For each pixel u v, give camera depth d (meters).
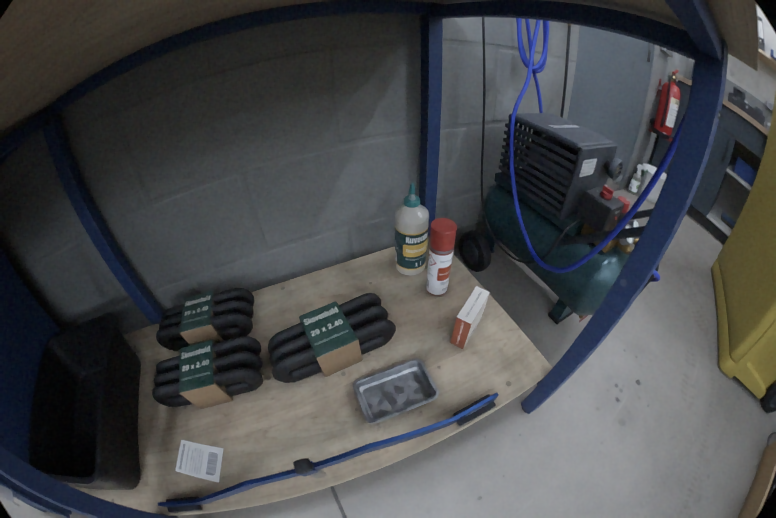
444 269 0.673
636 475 0.422
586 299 0.632
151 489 0.344
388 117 0.694
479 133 0.835
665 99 1.030
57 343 0.439
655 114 1.219
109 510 0.182
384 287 0.771
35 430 0.229
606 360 0.709
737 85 0.653
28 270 0.406
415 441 0.474
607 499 0.404
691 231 1.186
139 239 0.587
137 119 0.430
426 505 0.494
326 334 0.564
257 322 0.695
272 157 0.639
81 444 0.355
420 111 0.716
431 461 0.575
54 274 0.474
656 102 1.147
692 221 1.272
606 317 0.363
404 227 0.694
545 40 0.597
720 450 0.319
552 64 0.753
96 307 0.609
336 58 0.550
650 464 0.427
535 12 0.287
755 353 0.367
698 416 0.459
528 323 0.851
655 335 0.734
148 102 0.422
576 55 0.755
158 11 0.175
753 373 0.369
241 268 0.788
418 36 0.576
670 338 0.709
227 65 0.463
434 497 0.507
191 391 0.462
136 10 0.137
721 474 0.250
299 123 0.615
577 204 0.655
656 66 0.944
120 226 0.540
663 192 0.231
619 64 0.853
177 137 0.503
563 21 0.265
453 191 0.943
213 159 0.575
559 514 0.417
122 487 0.296
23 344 0.312
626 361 0.690
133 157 0.472
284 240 0.796
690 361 0.615
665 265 0.987
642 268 0.287
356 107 0.645
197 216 0.637
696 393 0.521
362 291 0.764
